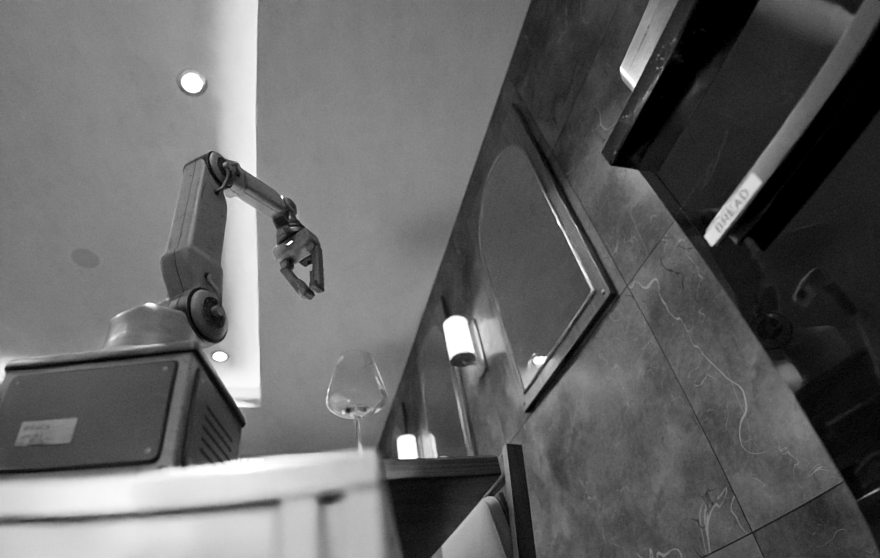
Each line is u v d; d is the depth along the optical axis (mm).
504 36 1943
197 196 742
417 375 3206
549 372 1540
